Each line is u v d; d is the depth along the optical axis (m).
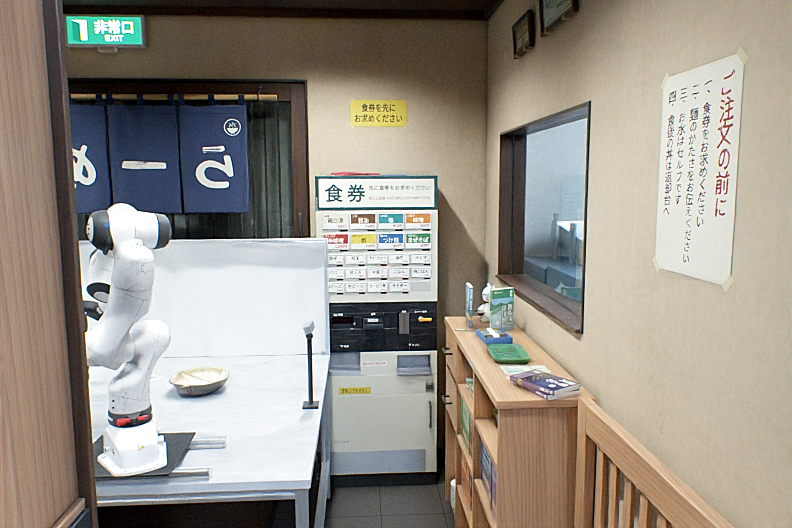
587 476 1.686
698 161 1.254
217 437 1.981
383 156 3.352
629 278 1.589
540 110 2.357
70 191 0.643
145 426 1.797
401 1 3.093
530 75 2.489
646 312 1.496
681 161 1.321
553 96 2.196
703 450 1.252
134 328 1.794
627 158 1.592
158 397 2.441
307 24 3.242
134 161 3.194
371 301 3.122
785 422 1.007
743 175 1.110
